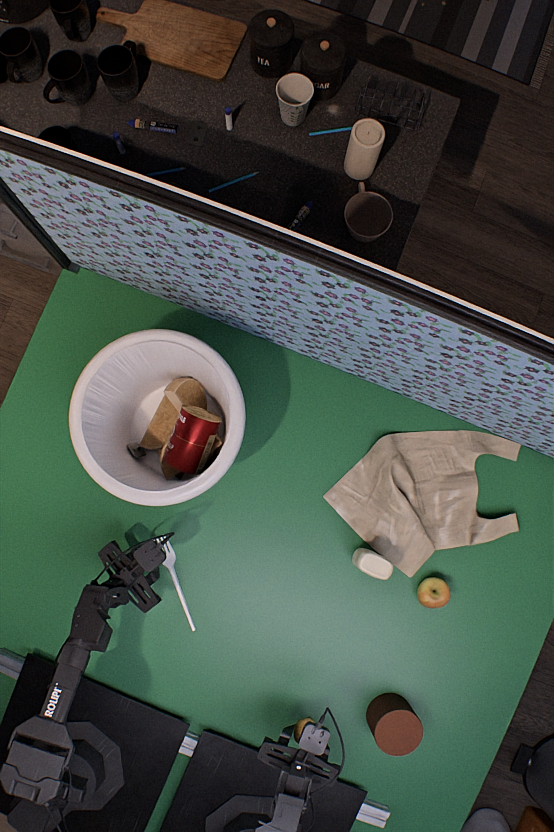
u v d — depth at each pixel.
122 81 1.390
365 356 1.304
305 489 1.486
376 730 1.316
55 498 1.485
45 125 1.485
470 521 1.473
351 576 1.468
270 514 1.481
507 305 2.372
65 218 1.184
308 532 1.477
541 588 1.464
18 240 1.920
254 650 1.453
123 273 1.433
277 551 1.473
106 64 1.415
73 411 1.177
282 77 1.378
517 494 1.484
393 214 1.462
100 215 1.086
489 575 1.467
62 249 1.434
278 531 1.478
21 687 1.398
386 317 1.022
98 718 1.393
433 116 1.486
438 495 1.481
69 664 1.108
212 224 0.869
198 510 1.482
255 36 1.369
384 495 1.450
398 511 1.437
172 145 1.479
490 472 1.489
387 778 1.424
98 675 1.447
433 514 1.478
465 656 1.450
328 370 1.511
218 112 1.486
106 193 0.968
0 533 1.477
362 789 1.421
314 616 1.460
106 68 1.424
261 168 1.473
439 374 1.212
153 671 1.448
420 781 1.422
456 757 1.427
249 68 1.497
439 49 2.468
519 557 1.471
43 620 1.458
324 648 1.453
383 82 1.494
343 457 1.493
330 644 1.454
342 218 1.461
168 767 1.382
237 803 1.366
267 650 1.453
